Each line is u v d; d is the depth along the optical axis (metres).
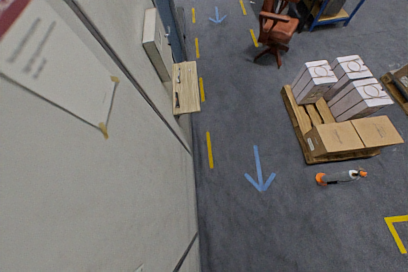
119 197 0.453
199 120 2.214
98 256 0.353
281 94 2.255
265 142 1.995
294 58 2.525
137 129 0.616
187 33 3.030
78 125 0.346
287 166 1.850
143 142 0.653
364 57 2.405
